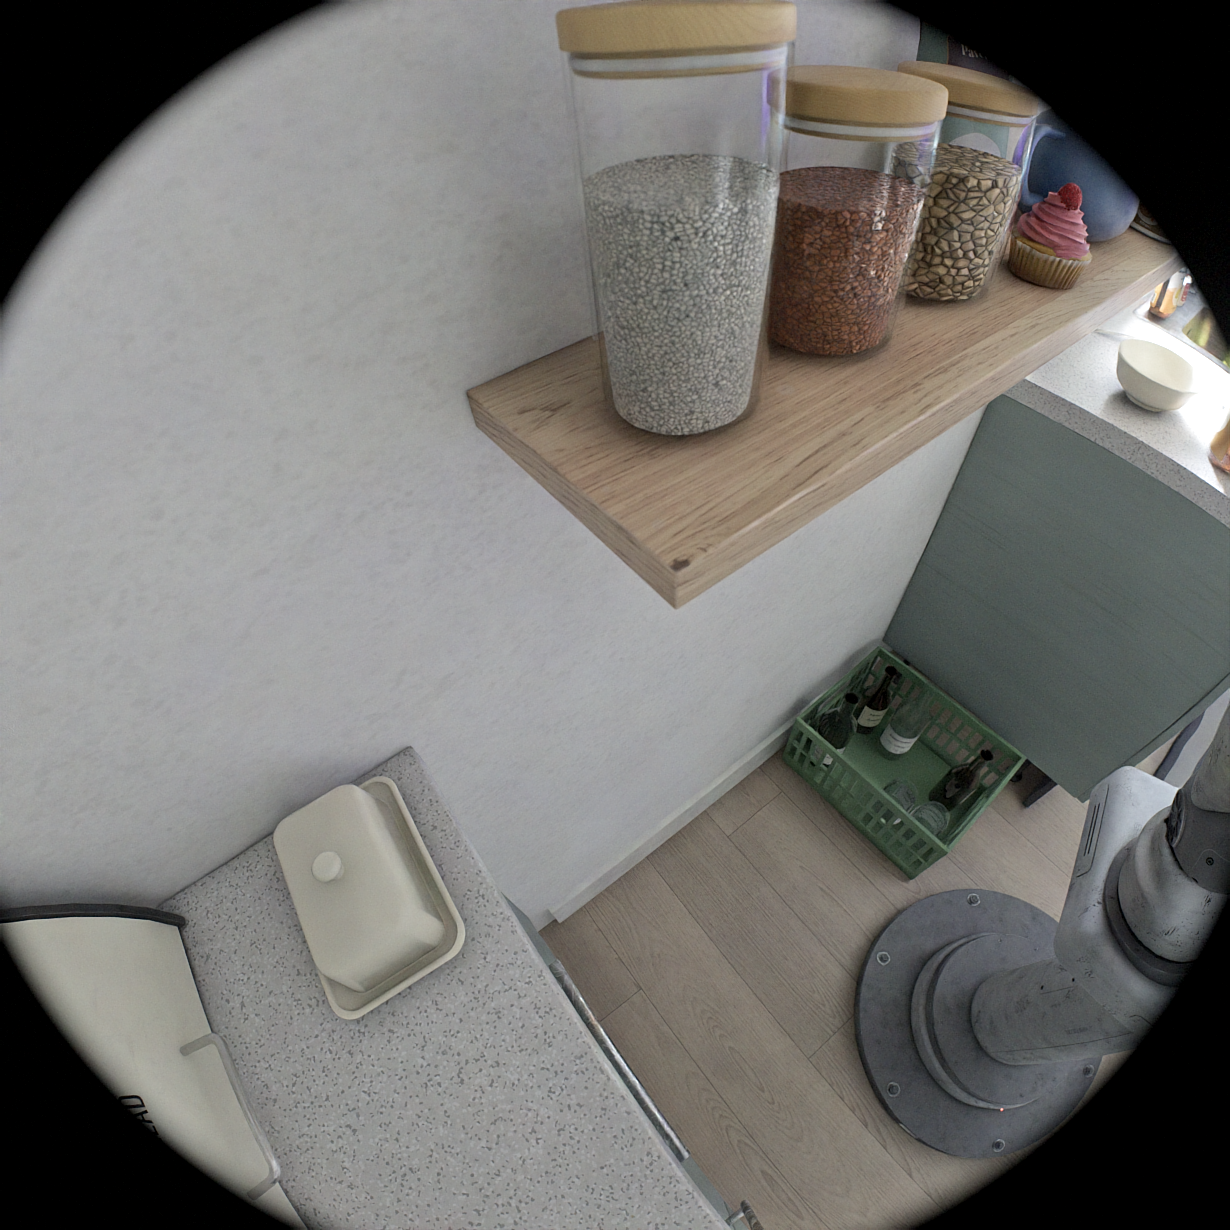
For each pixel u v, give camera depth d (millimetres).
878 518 946
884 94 234
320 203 260
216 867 512
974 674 1270
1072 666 1041
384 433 360
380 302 309
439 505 419
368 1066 406
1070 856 1245
